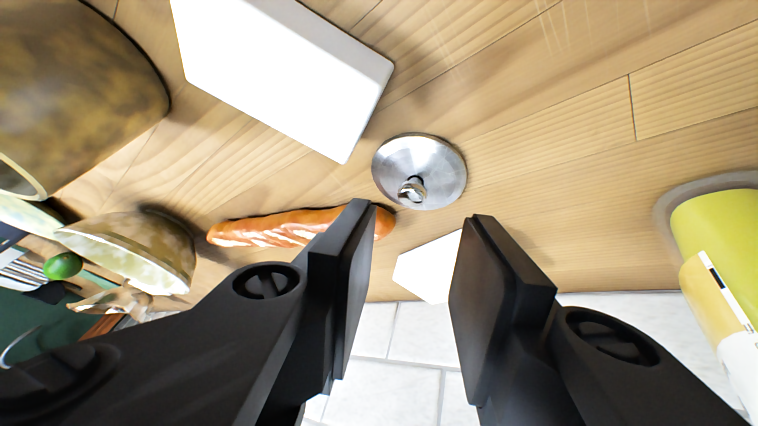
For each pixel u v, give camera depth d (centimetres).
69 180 16.5
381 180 20.1
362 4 12.9
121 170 30.8
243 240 30.0
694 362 18.7
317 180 23.1
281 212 28.5
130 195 35.1
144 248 31.0
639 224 17.9
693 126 13.2
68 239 33.9
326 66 12.4
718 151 13.7
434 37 13.1
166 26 16.4
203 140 23.2
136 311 68.2
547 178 17.1
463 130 16.2
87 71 15.6
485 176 18.3
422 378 28.2
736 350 11.2
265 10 11.8
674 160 14.5
